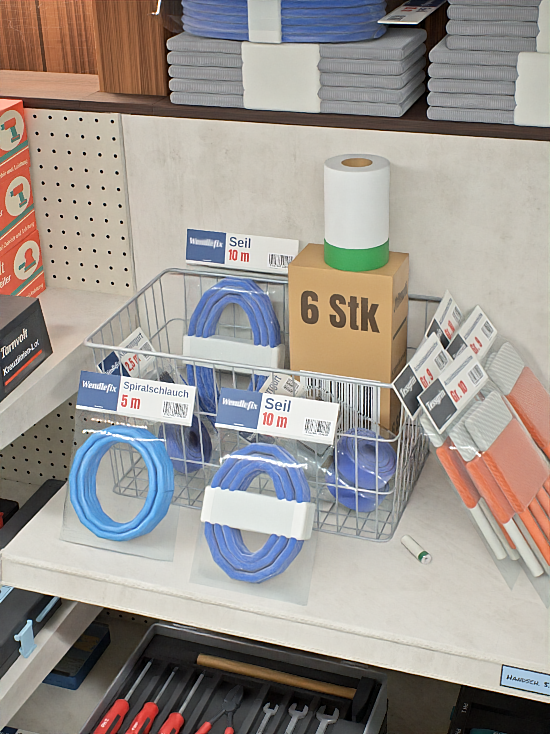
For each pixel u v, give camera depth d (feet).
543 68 4.484
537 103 4.551
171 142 5.181
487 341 4.902
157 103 5.148
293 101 4.900
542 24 4.410
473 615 4.249
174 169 5.236
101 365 4.835
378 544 4.669
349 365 4.892
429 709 5.764
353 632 4.215
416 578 4.459
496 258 4.892
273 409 4.465
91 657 6.240
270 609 4.322
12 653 5.041
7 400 4.673
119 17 5.197
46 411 4.949
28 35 5.783
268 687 5.446
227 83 4.980
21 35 5.796
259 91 4.933
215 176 5.180
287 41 4.764
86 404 4.739
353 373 4.902
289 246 5.159
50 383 4.929
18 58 5.860
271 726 5.217
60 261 5.681
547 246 4.791
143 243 5.468
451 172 4.793
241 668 5.550
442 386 4.315
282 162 5.037
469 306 5.032
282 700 5.365
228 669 5.570
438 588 4.399
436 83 4.659
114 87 5.361
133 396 4.672
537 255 4.823
